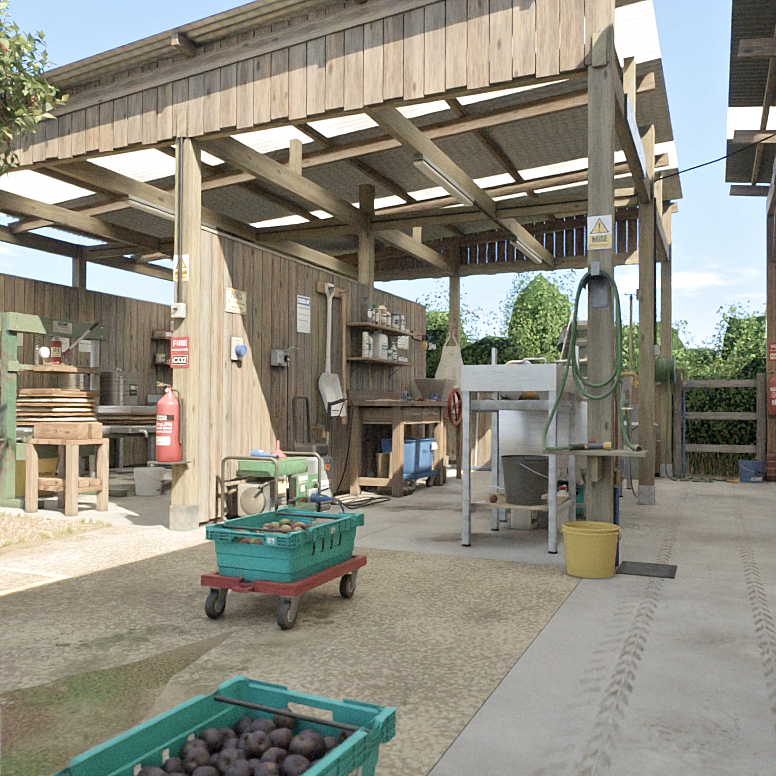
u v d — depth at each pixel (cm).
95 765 131.2
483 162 747.0
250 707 155.8
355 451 689.2
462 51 414.7
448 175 571.3
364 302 692.8
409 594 324.7
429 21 422.9
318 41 451.5
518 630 273.3
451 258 1000.6
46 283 852.9
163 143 502.8
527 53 400.0
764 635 269.0
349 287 703.1
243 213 862.9
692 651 250.7
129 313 973.4
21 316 600.4
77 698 207.0
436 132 618.2
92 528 495.9
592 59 385.4
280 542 273.2
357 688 216.5
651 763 171.3
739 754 176.1
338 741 152.4
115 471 888.3
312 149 684.5
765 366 908.4
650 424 634.2
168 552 414.0
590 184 386.4
